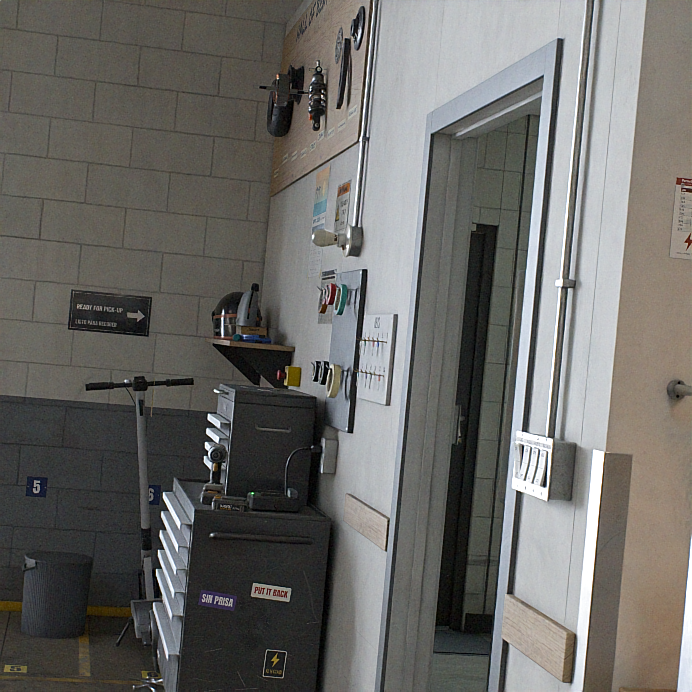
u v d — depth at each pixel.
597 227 2.538
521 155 7.291
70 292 6.854
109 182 6.882
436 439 3.814
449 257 3.801
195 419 6.982
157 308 6.937
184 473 6.975
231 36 6.987
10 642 6.119
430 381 3.796
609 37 2.565
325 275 5.268
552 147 2.823
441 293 3.798
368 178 4.639
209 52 6.967
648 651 2.426
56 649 6.067
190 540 4.510
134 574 6.935
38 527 6.841
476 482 7.272
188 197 6.958
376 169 4.524
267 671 4.542
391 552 3.807
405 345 3.914
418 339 3.800
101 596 6.905
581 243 2.612
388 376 4.036
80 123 6.850
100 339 6.886
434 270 3.806
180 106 6.944
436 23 3.896
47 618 6.265
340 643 4.411
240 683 4.527
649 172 2.413
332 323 4.934
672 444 2.429
